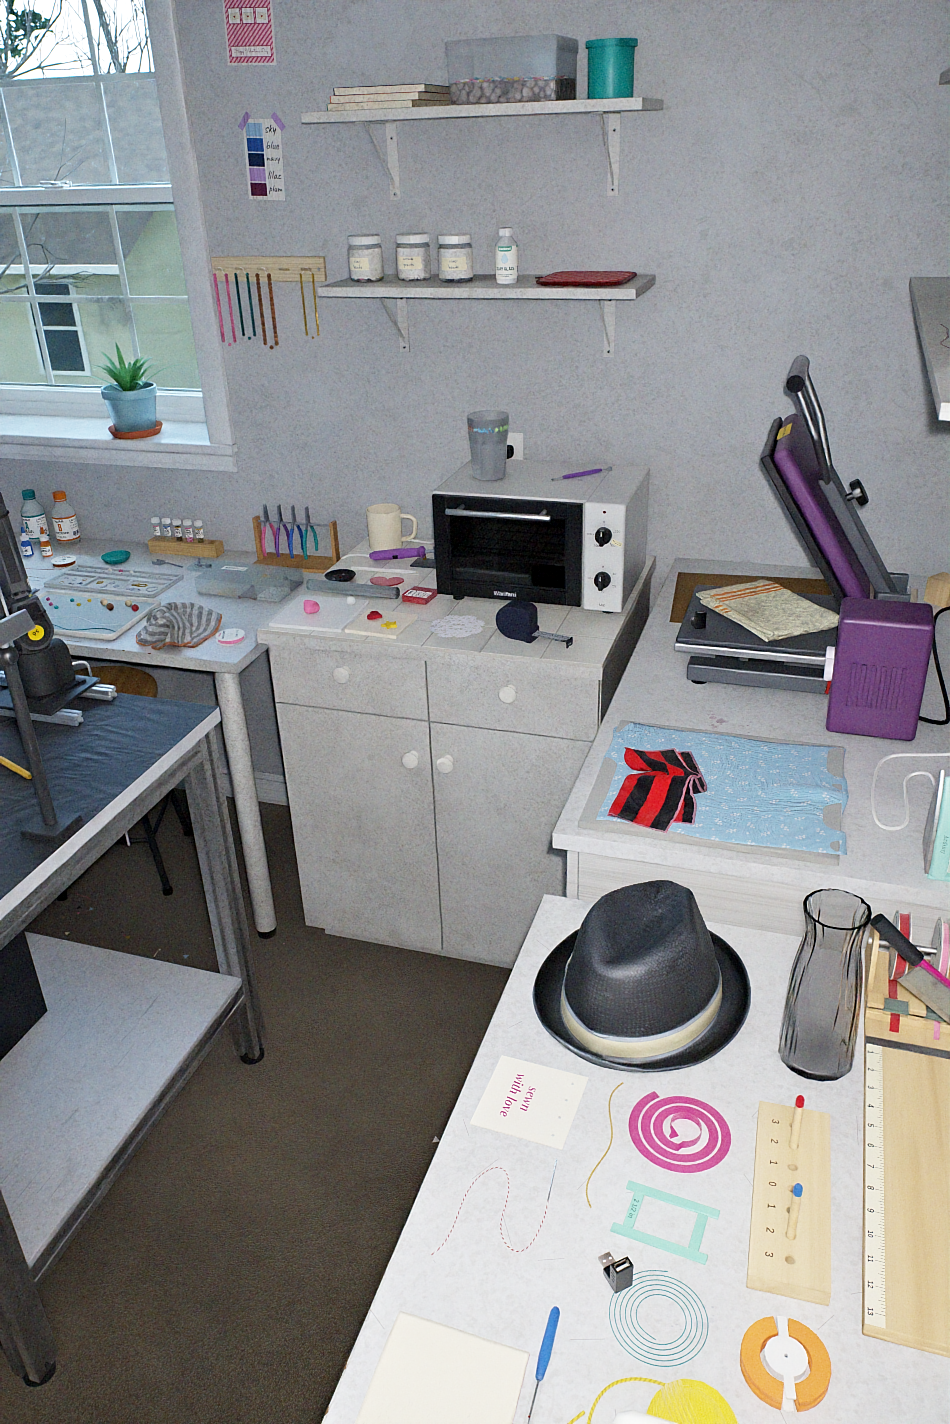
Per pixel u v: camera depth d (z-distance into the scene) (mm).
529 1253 995
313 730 2208
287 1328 1717
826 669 1625
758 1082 1164
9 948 1905
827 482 1673
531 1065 1194
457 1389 886
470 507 2072
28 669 1833
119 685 2631
